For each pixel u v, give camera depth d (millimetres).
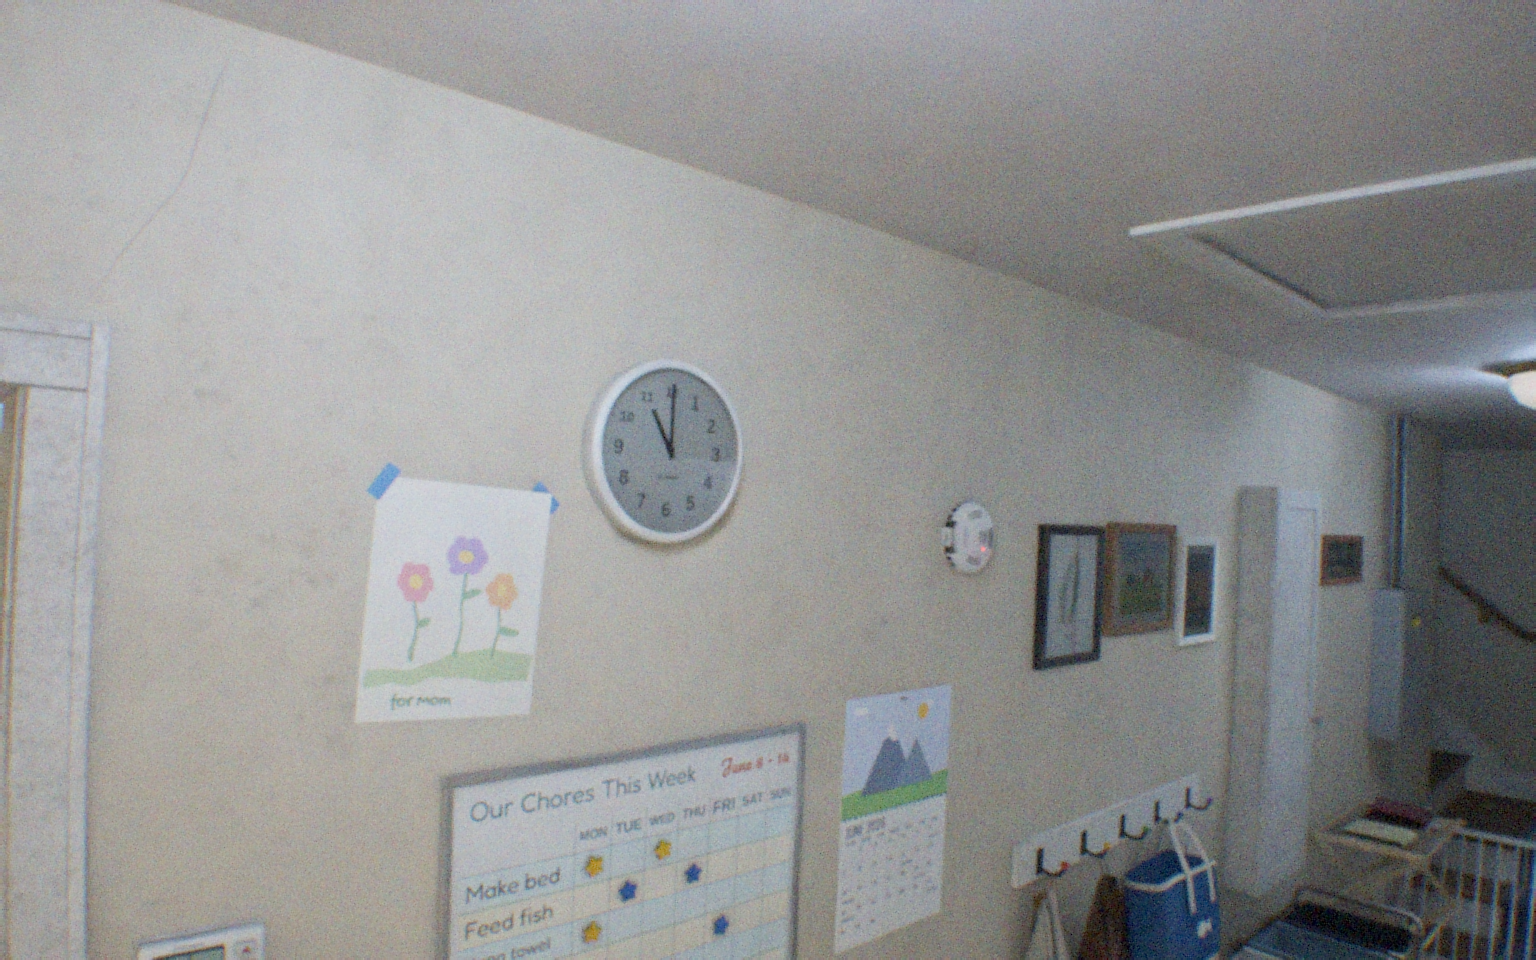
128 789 875
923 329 1688
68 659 832
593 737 1235
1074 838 2017
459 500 1110
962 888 1778
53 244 832
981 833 1817
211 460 929
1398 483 3799
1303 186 1272
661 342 1306
